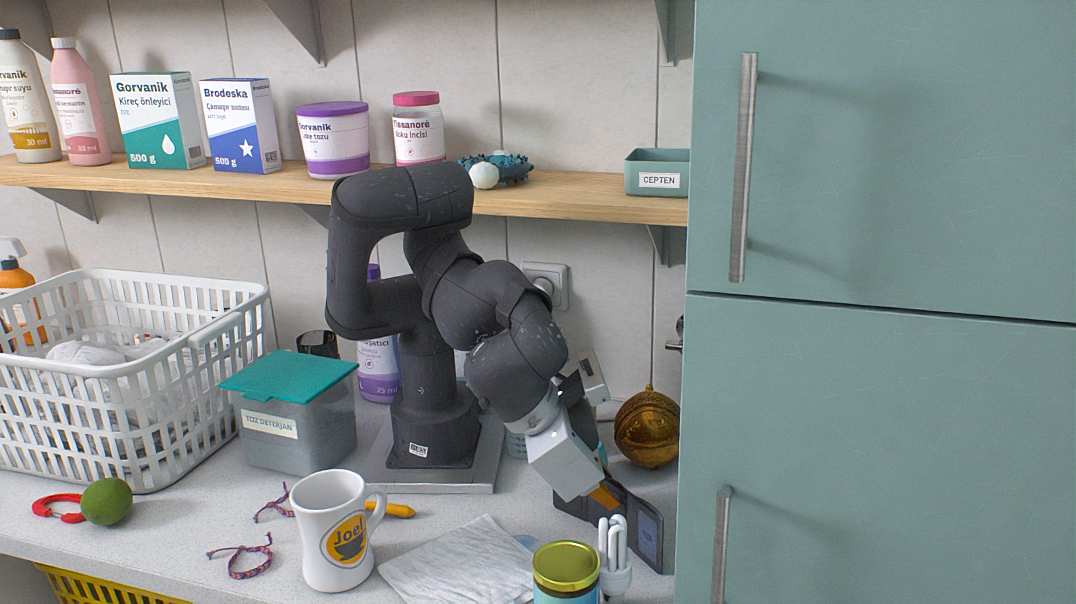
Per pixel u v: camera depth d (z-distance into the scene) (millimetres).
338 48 1335
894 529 682
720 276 654
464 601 936
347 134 1235
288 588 972
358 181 933
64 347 1268
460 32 1256
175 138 1357
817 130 591
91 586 1496
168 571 1008
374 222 931
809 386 662
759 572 741
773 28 577
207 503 1142
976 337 606
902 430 650
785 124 597
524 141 1285
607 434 1286
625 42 1180
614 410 1358
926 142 570
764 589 746
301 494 970
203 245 1580
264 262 1546
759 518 721
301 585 976
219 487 1179
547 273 1340
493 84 1269
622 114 1218
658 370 1349
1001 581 667
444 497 1138
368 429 1324
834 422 666
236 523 1096
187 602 1217
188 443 1262
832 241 616
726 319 666
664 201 1073
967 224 580
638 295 1313
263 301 1319
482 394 916
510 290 934
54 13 1502
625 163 1091
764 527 723
